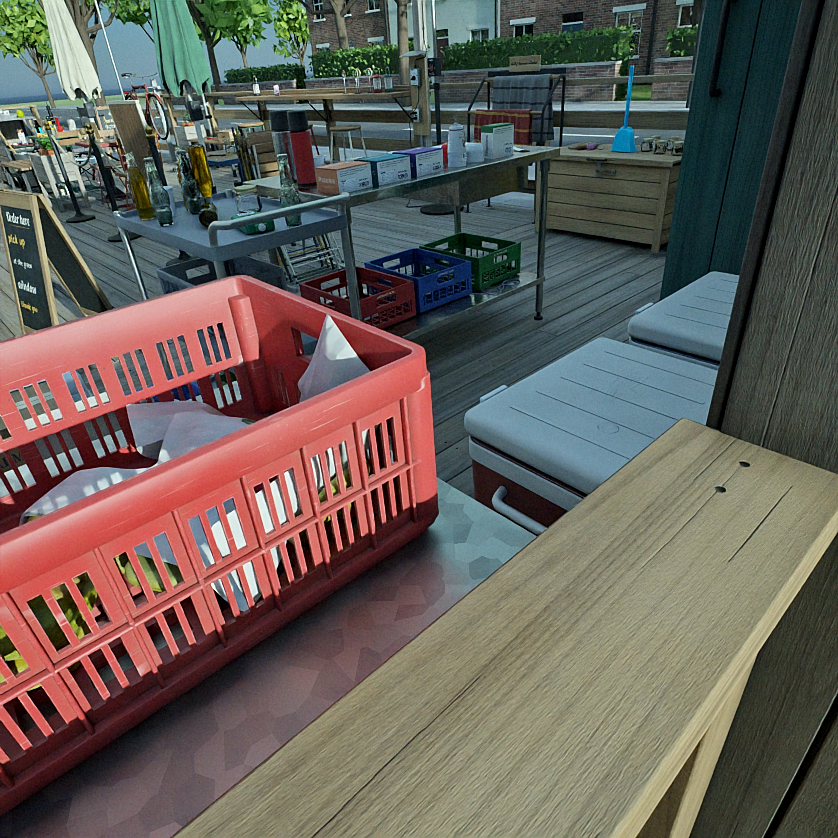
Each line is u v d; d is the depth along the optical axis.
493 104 5.102
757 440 0.445
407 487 0.464
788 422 0.422
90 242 5.487
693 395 0.895
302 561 0.415
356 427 0.397
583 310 3.263
